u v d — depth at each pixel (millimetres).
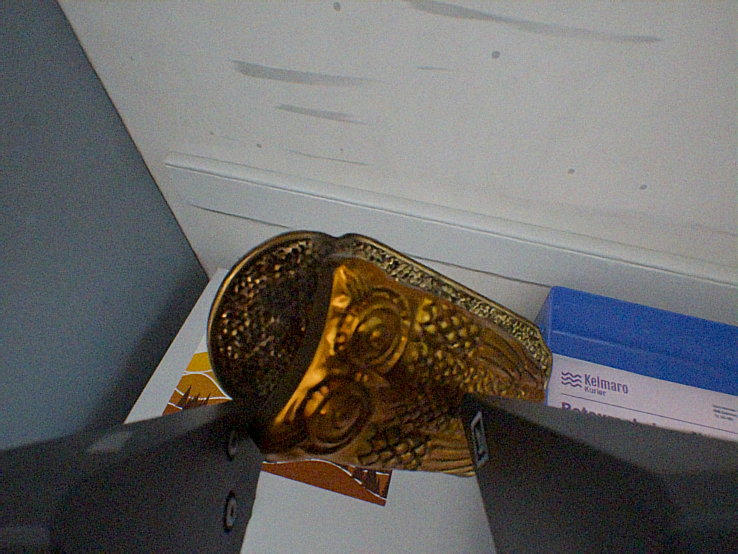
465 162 337
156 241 495
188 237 552
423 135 327
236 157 405
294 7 276
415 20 262
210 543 81
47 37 317
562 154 307
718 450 53
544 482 72
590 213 342
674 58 239
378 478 390
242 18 292
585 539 58
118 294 455
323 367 102
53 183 351
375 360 109
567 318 382
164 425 78
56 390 403
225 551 89
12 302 340
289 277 136
